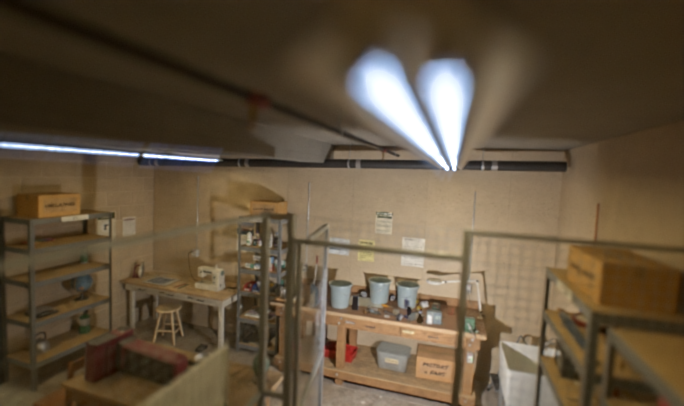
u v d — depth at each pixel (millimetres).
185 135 2096
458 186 4236
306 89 1587
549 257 3983
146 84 1609
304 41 998
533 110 1801
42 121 1355
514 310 4114
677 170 1861
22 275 3788
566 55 1003
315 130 3142
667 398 1082
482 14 781
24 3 520
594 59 1022
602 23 791
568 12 749
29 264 881
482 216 4173
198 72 888
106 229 4816
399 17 294
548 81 1271
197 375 1602
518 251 4075
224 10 819
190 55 1163
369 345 4644
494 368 4205
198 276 4890
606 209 2709
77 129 1486
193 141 2164
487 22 820
